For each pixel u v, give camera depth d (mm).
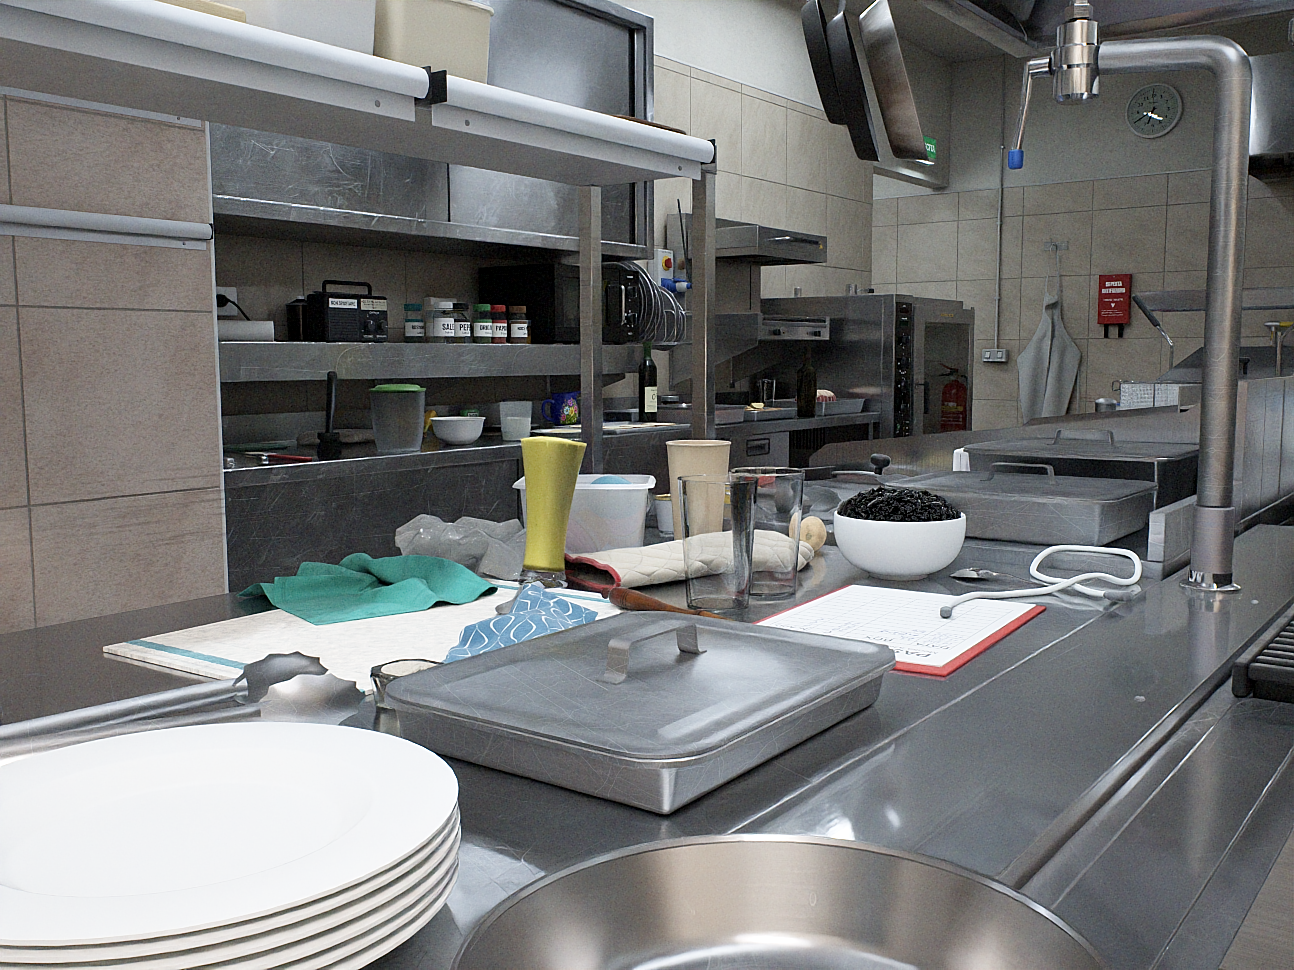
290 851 548
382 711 910
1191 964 548
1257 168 6176
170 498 2446
